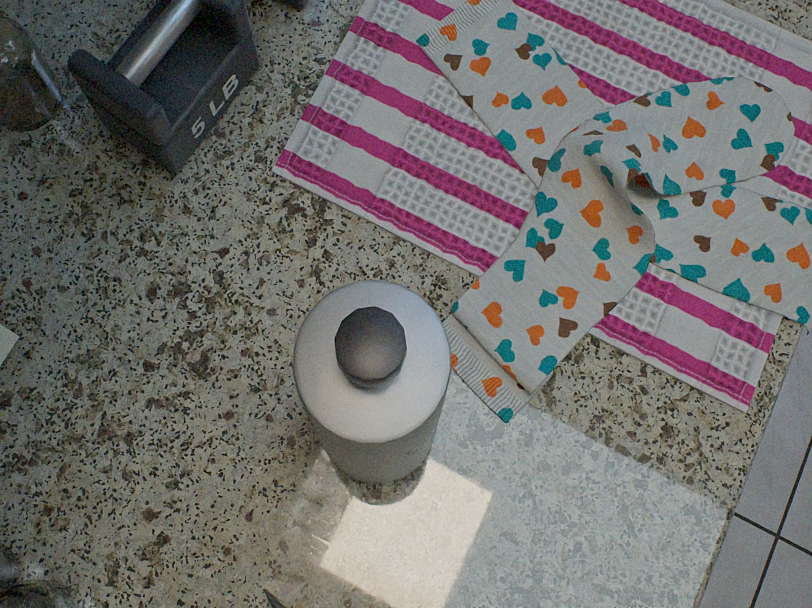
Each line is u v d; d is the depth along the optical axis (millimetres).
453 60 649
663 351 600
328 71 649
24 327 604
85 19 661
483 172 631
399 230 620
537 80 646
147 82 602
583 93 644
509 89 644
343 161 632
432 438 541
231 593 562
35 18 661
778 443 1503
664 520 575
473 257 615
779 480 1488
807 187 629
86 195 627
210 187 629
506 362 589
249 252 618
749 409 593
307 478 580
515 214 623
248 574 565
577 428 589
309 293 611
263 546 569
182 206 626
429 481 580
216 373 597
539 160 631
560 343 600
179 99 599
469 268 613
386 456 463
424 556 569
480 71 647
